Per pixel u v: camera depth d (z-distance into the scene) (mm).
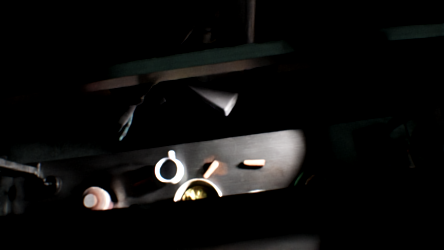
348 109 2054
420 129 1043
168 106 2182
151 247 484
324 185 525
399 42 508
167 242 484
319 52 518
